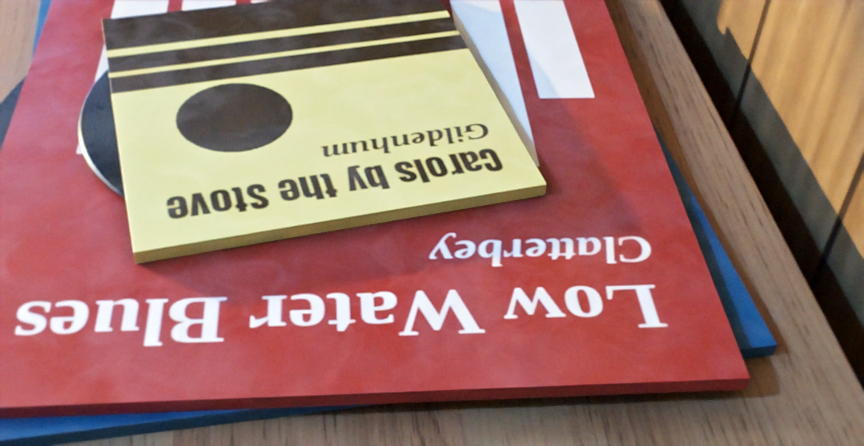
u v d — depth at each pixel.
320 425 0.405
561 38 0.590
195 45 0.553
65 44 0.560
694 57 0.687
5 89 0.551
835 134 0.510
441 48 0.563
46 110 0.517
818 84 0.525
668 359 0.421
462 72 0.548
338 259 0.452
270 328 0.421
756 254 0.489
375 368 0.409
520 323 0.431
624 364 0.418
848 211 0.502
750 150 0.608
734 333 0.442
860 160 0.489
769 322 0.458
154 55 0.544
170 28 0.563
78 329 0.416
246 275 0.442
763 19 0.583
